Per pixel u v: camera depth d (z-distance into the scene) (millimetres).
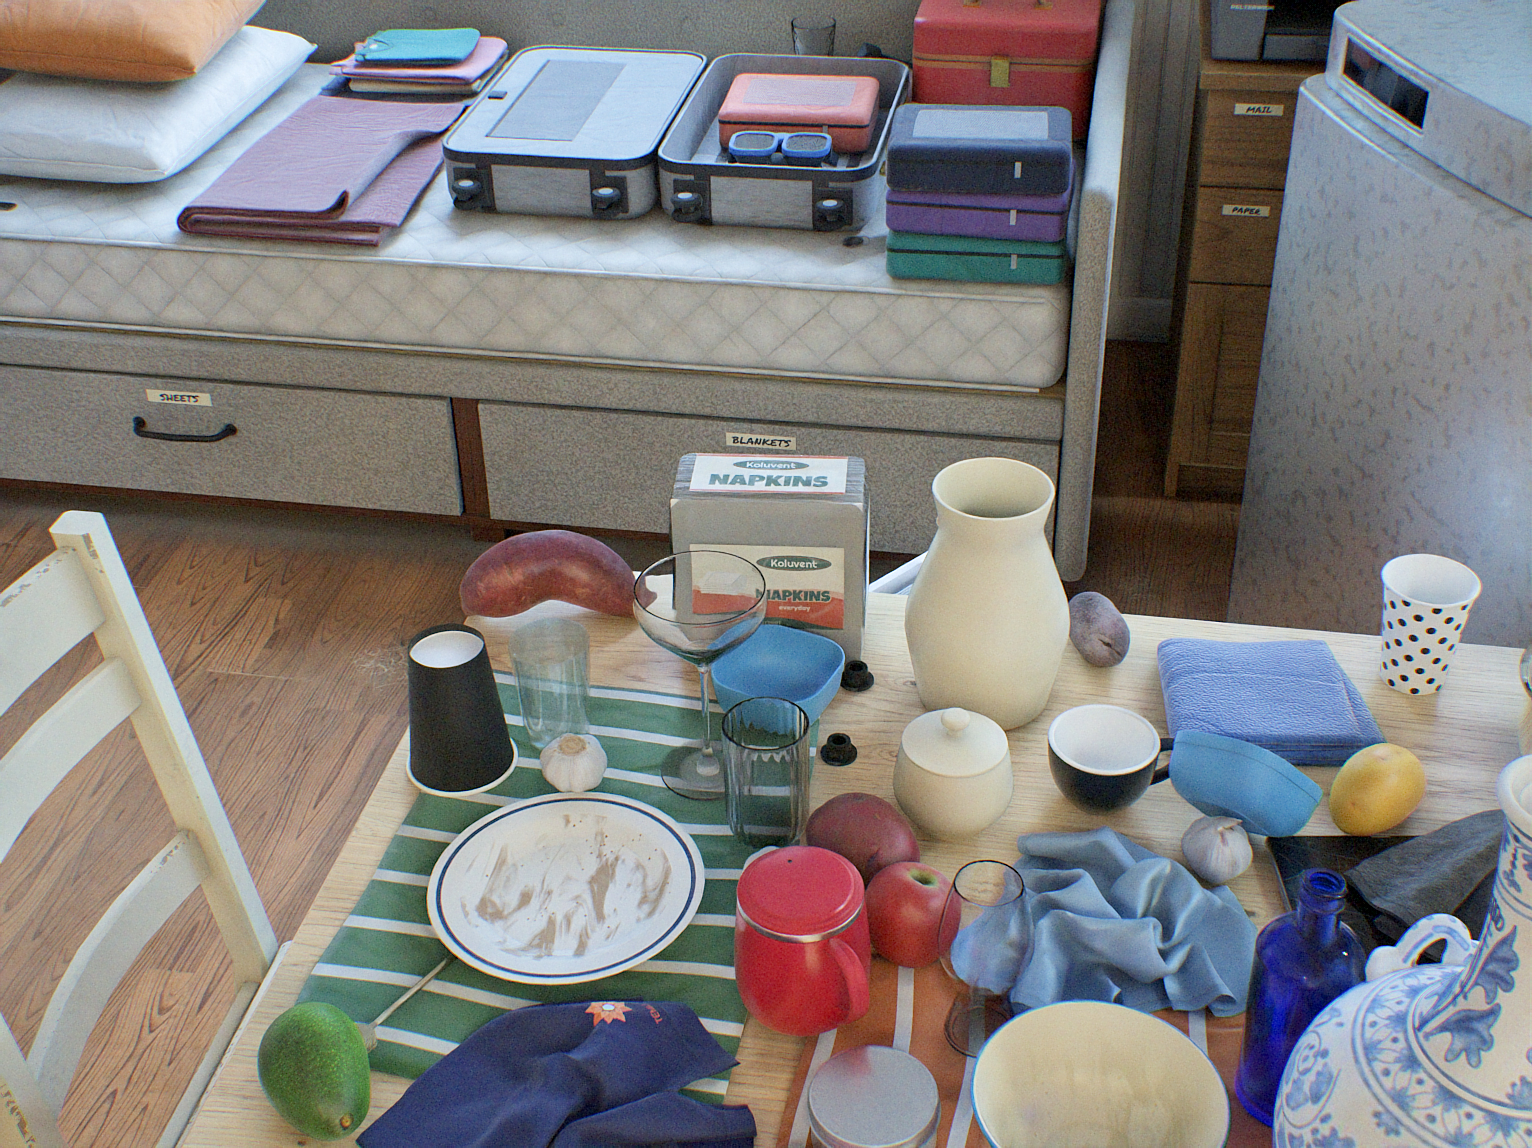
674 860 1448
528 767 1569
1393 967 1136
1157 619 1725
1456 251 2198
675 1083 1277
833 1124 1210
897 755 1483
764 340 2934
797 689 1637
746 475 1623
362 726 2866
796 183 2953
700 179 2977
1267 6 2887
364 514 3257
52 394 3220
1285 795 1418
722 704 1592
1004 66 3216
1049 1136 1240
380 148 3219
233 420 3180
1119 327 3833
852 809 1414
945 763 1444
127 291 3099
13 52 3147
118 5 3157
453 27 3663
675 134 3098
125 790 2757
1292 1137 1087
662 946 1371
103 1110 2276
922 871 1373
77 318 3152
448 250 2989
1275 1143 1115
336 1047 1249
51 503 3416
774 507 1597
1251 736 1548
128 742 2848
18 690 1537
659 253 2958
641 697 1641
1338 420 2491
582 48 3424
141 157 3107
